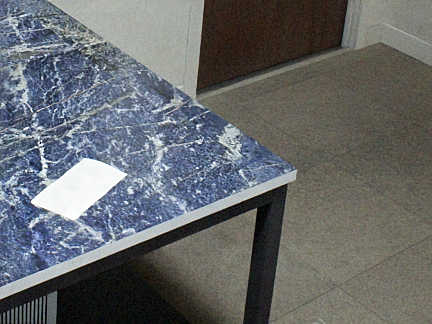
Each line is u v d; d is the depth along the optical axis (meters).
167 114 2.103
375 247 3.058
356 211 3.233
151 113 2.102
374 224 3.172
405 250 3.055
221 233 3.065
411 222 3.199
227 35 3.931
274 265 2.024
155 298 2.410
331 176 3.422
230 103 3.863
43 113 2.067
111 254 1.699
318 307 2.775
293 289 2.840
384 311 2.781
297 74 4.147
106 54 2.353
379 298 2.832
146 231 1.720
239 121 3.735
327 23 4.332
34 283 1.592
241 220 3.138
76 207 1.750
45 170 1.866
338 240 3.077
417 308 2.803
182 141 2.003
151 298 2.409
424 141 3.699
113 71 2.272
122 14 3.446
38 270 1.592
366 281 2.899
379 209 3.254
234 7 3.900
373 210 3.246
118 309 2.363
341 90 4.040
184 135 2.026
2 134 1.976
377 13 4.450
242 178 1.892
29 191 1.797
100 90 2.181
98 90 2.180
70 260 1.626
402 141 3.686
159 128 2.045
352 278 2.907
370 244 3.070
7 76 2.210
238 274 2.885
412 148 3.644
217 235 3.054
